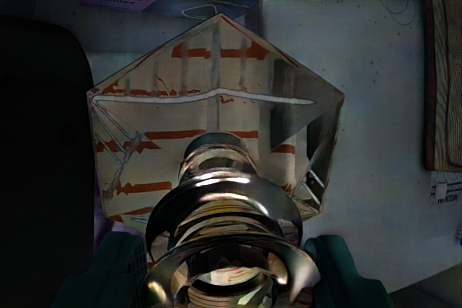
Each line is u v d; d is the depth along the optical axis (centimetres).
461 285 166.8
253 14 48.3
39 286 24.6
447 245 66.5
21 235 23.1
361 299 7.9
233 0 35.0
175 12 39.4
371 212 56.5
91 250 29.0
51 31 26.0
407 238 60.9
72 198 26.8
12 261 22.5
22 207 23.0
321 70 49.7
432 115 55.9
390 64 54.4
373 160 55.2
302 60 48.4
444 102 54.1
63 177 25.9
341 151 52.6
